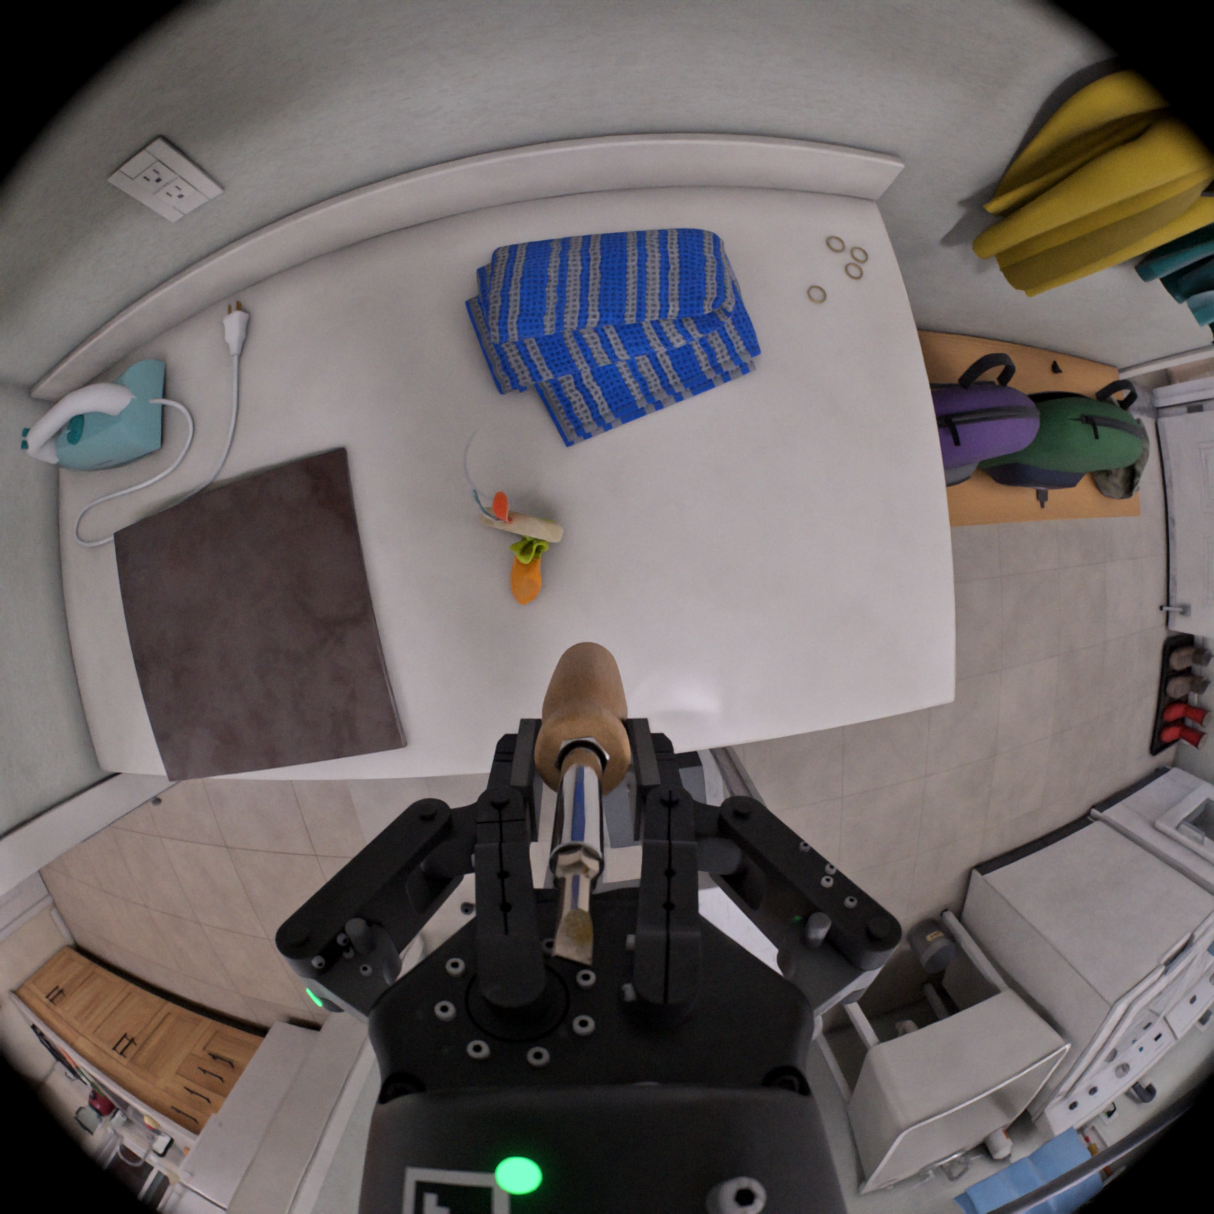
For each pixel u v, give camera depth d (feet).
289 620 1.504
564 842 0.313
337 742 1.565
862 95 0.863
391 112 0.856
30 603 1.324
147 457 1.481
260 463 1.510
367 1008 0.248
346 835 4.826
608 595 1.579
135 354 1.422
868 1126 2.924
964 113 0.801
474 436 1.514
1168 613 4.544
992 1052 2.690
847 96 0.883
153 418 1.384
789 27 0.632
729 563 1.570
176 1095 3.059
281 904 4.973
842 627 1.597
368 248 1.415
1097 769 4.870
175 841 4.890
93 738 1.643
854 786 4.788
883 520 1.555
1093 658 4.666
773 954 2.140
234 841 4.863
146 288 1.130
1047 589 4.553
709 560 1.568
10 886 0.815
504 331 1.347
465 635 1.591
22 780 1.118
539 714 1.624
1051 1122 1.992
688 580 1.575
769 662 1.609
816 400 1.506
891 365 1.487
